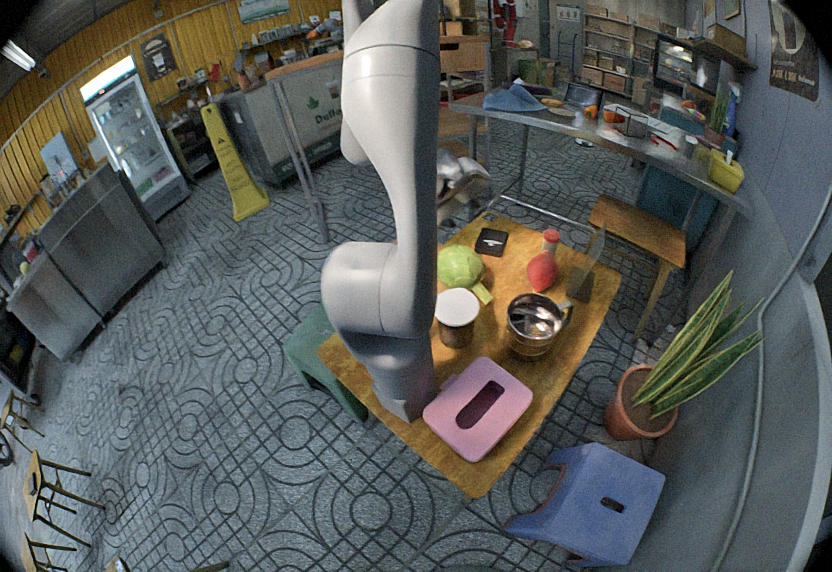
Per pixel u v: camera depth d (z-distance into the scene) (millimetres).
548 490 758
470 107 854
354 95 208
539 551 634
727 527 200
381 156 226
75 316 1232
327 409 1035
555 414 916
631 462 502
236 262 1689
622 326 1084
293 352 875
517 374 520
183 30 1824
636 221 864
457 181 534
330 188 2103
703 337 424
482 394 502
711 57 683
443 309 518
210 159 2991
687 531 309
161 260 1775
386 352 343
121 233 1397
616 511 470
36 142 969
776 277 363
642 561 374
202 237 1997
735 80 586
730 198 444
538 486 773
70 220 1009
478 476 416
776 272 366
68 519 534
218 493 827
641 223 855
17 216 1036
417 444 464
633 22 2596
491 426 403
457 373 539
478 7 2243
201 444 959
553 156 2117
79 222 1077
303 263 1576
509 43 2490
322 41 1712
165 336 1370
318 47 1720
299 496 830
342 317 275
